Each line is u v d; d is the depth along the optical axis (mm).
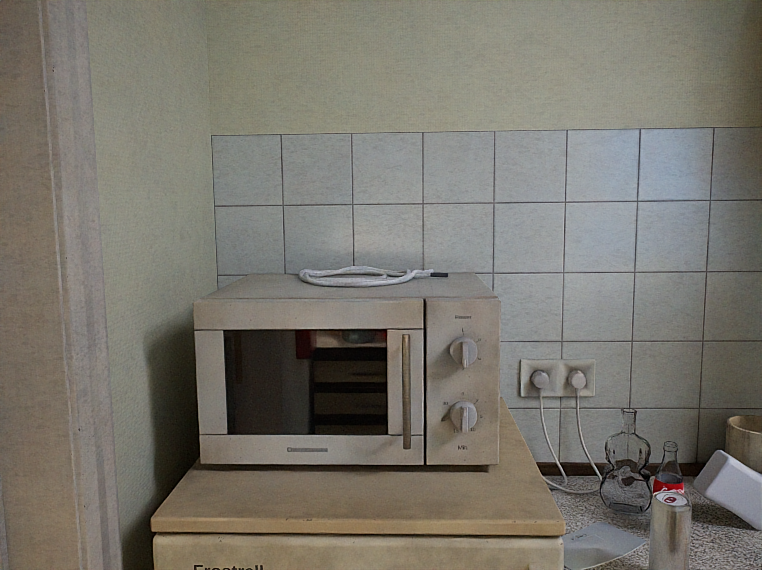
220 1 1367
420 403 991
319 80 1380
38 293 782
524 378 1435
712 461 1227
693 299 1408
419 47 1364
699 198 1380
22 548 825
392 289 1083
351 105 1384
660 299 1410
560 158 1381
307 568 875
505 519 862
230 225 1427
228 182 1415
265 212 1420
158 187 1100
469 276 1253
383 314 976
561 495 1360
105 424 866
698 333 1416
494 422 990
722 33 1337
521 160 1385
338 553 871
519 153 1383
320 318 980
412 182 1399
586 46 1350
